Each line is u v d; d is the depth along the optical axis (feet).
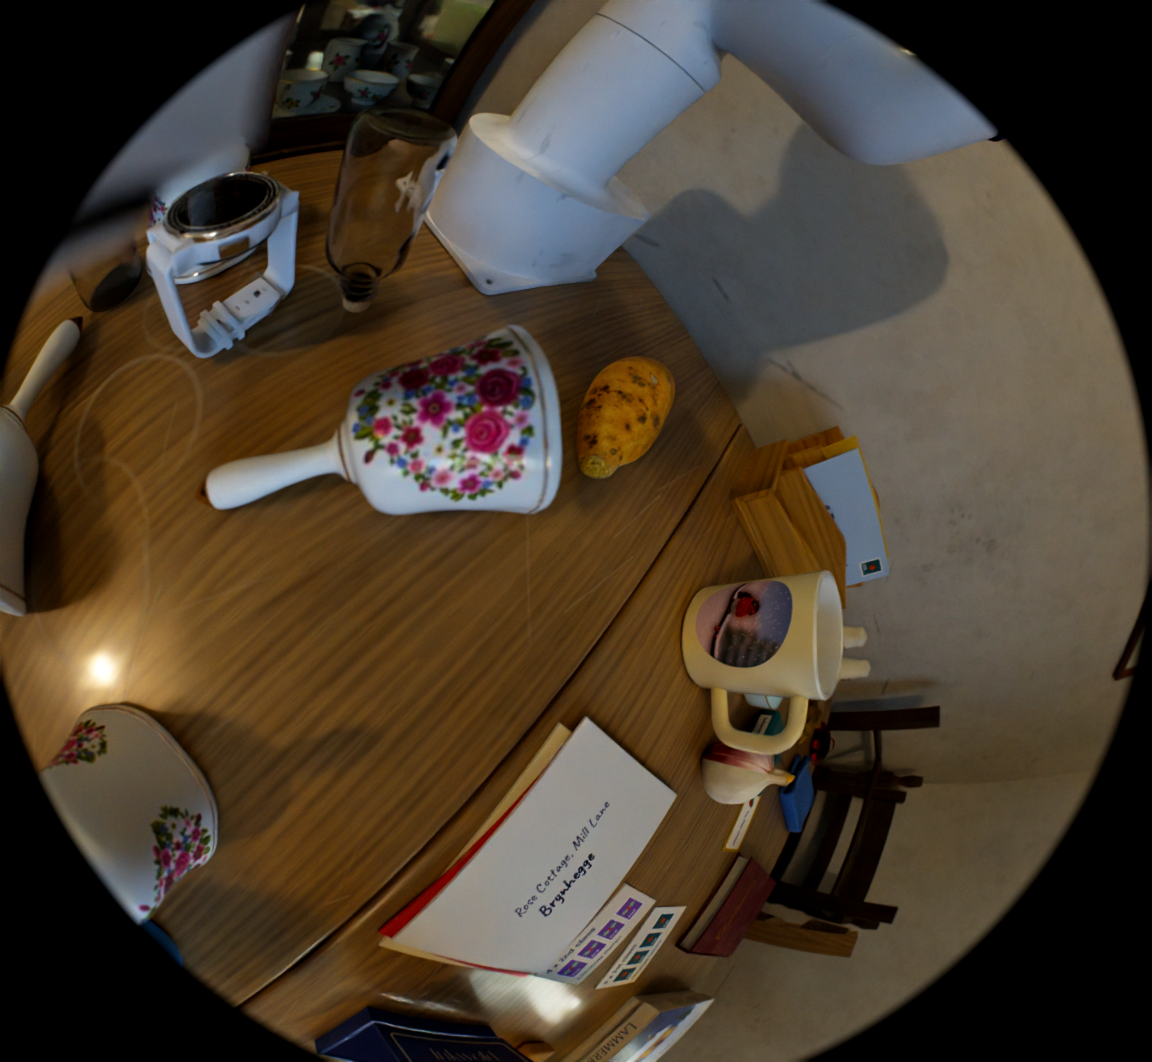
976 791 1.063
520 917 0.365
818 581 0.545
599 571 0.642
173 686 0.223
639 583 0.720
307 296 0.402
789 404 1.131
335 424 0.418
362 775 0.342
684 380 0.992
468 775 0.424
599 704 0.583
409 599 0.441
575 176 0.459
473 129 0.364
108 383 0.187
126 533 0.213
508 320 0.637
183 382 0.276
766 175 0.644
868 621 1.383
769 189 0.674
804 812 0.993
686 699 0.721
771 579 0.660
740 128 0.562
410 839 0.345
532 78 0.670
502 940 0.331
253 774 0.256
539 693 0.522
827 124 0.196
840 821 1.832
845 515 0.943
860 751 1.928
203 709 0.242
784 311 0.933
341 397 0.427
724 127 0.585
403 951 0.249
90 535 0.171
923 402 0.766
